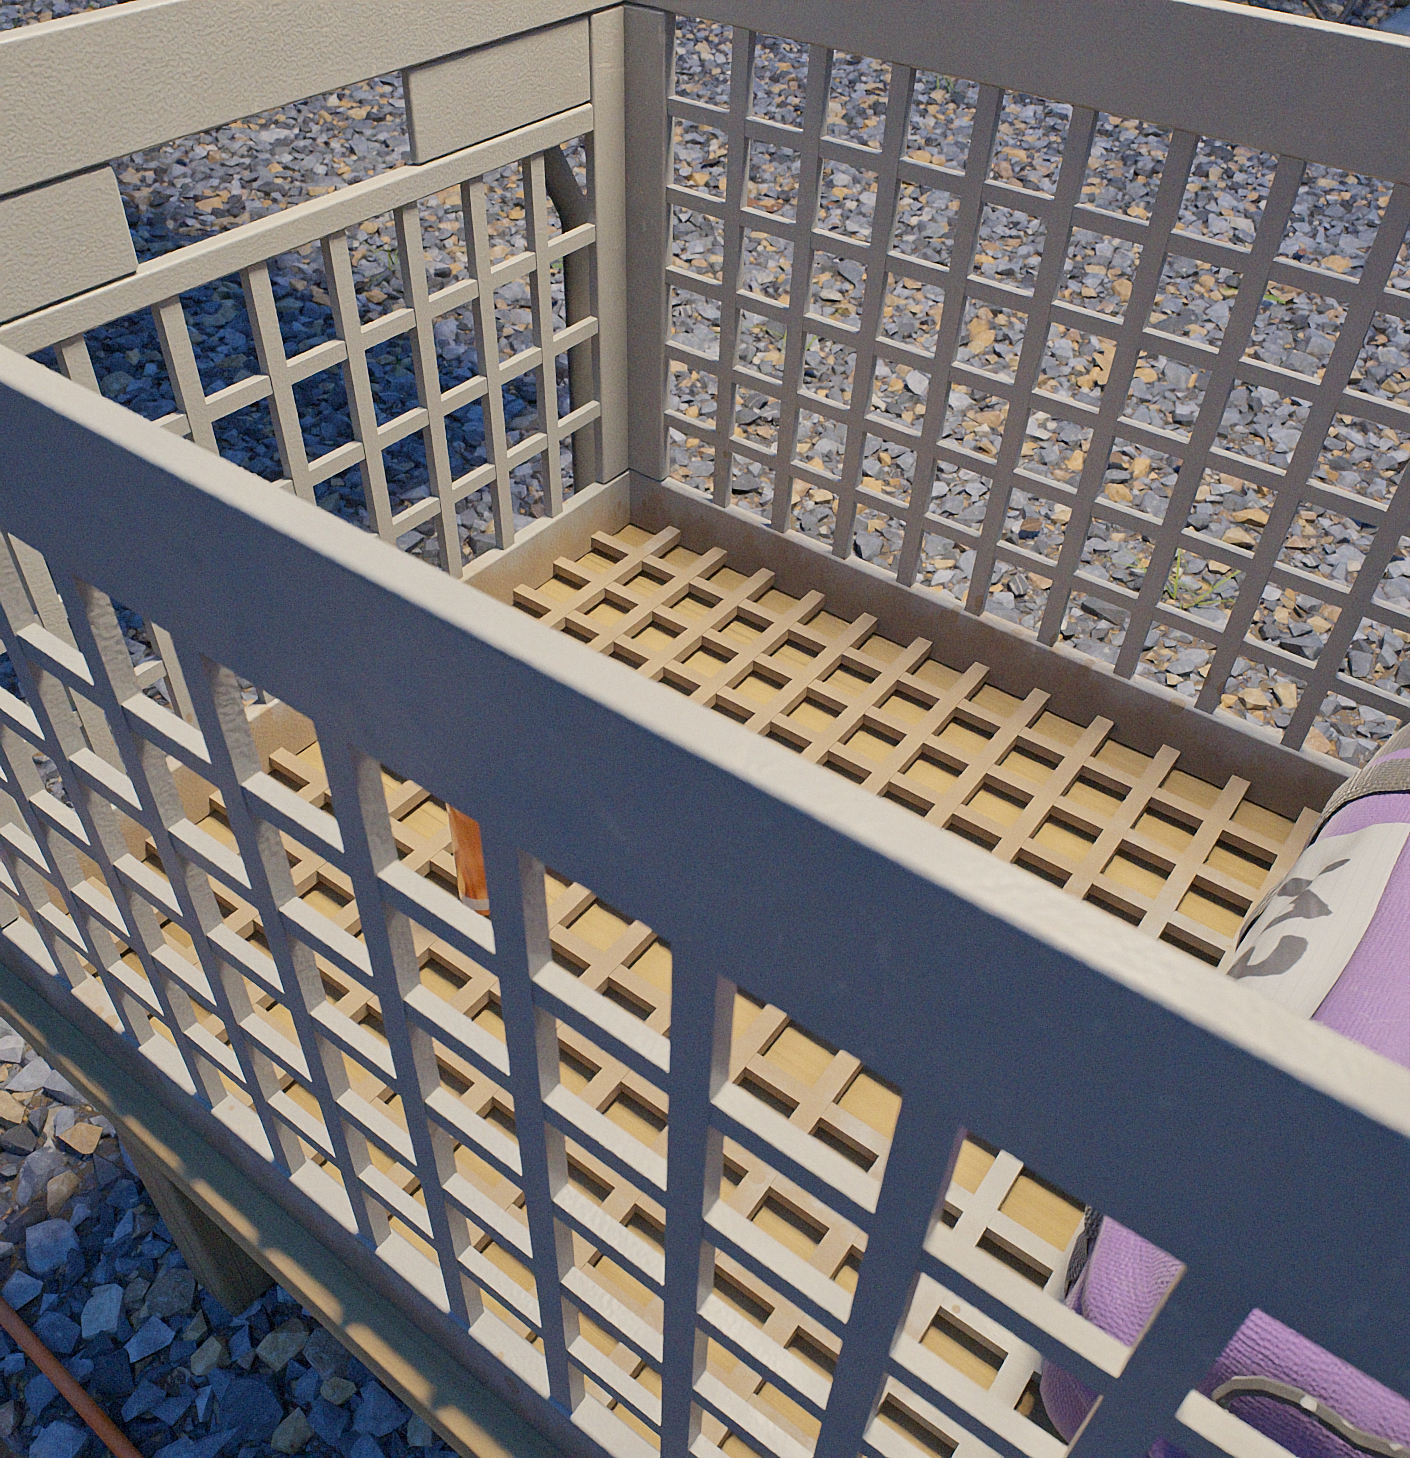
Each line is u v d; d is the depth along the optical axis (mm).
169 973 352
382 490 547
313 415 1401
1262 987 333
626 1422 373
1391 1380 134
